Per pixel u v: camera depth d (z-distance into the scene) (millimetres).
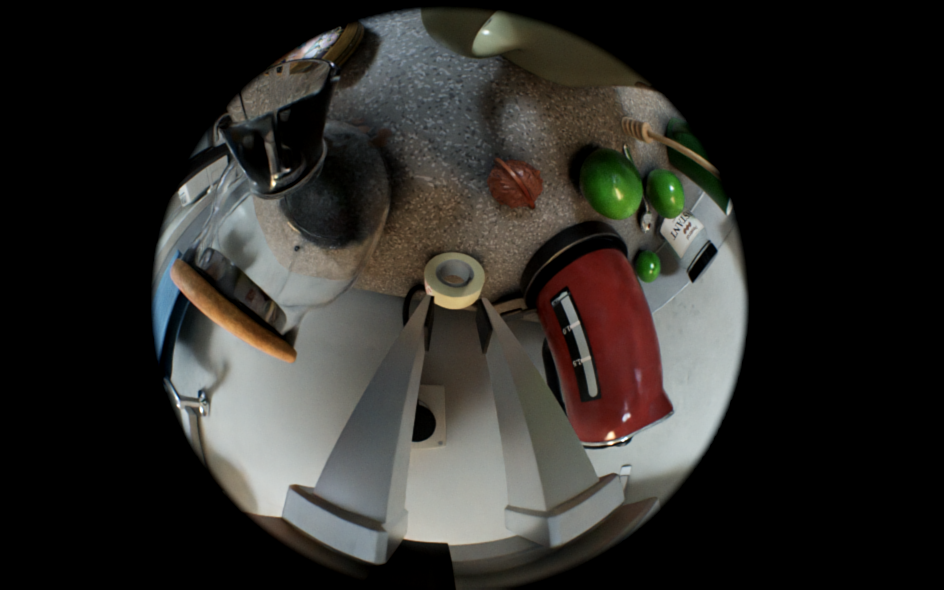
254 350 95
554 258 146
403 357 50
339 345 173
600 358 86
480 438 175
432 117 53
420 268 180
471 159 82
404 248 154
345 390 148
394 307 236
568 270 127
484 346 76
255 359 91
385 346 201
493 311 84
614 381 68
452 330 257
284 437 64
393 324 222
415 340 59
